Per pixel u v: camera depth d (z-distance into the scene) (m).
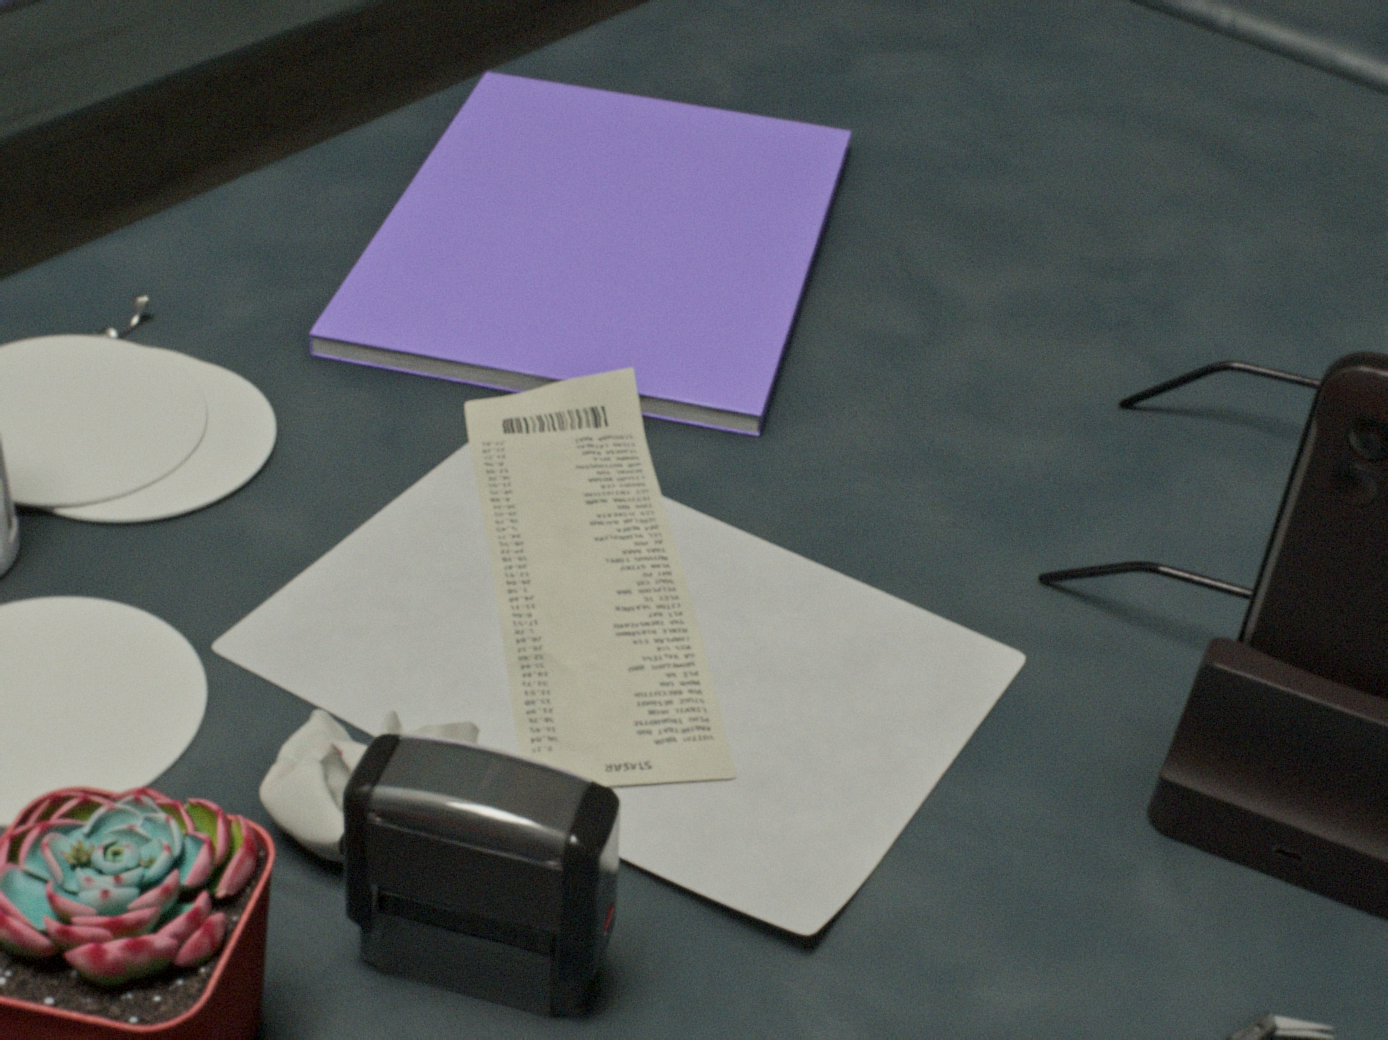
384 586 0.631
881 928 0.536
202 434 0.680
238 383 0.708
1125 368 0.764
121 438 0.673
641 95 0.916
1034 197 0.867
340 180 0.834
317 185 0.829
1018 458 0.712
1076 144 0.909
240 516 0.654
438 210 0.800
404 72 1.132
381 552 0.644
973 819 0.570
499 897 0.478
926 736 0.595
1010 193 0.868
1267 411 0.748
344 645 0.608
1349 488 0.499
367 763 0.481
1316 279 0.828
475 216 0.798
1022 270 0.817
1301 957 0.539
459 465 0.684
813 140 0.871
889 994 0.519
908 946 0.532
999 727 0.601
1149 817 0.574
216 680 0.593
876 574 0.654
